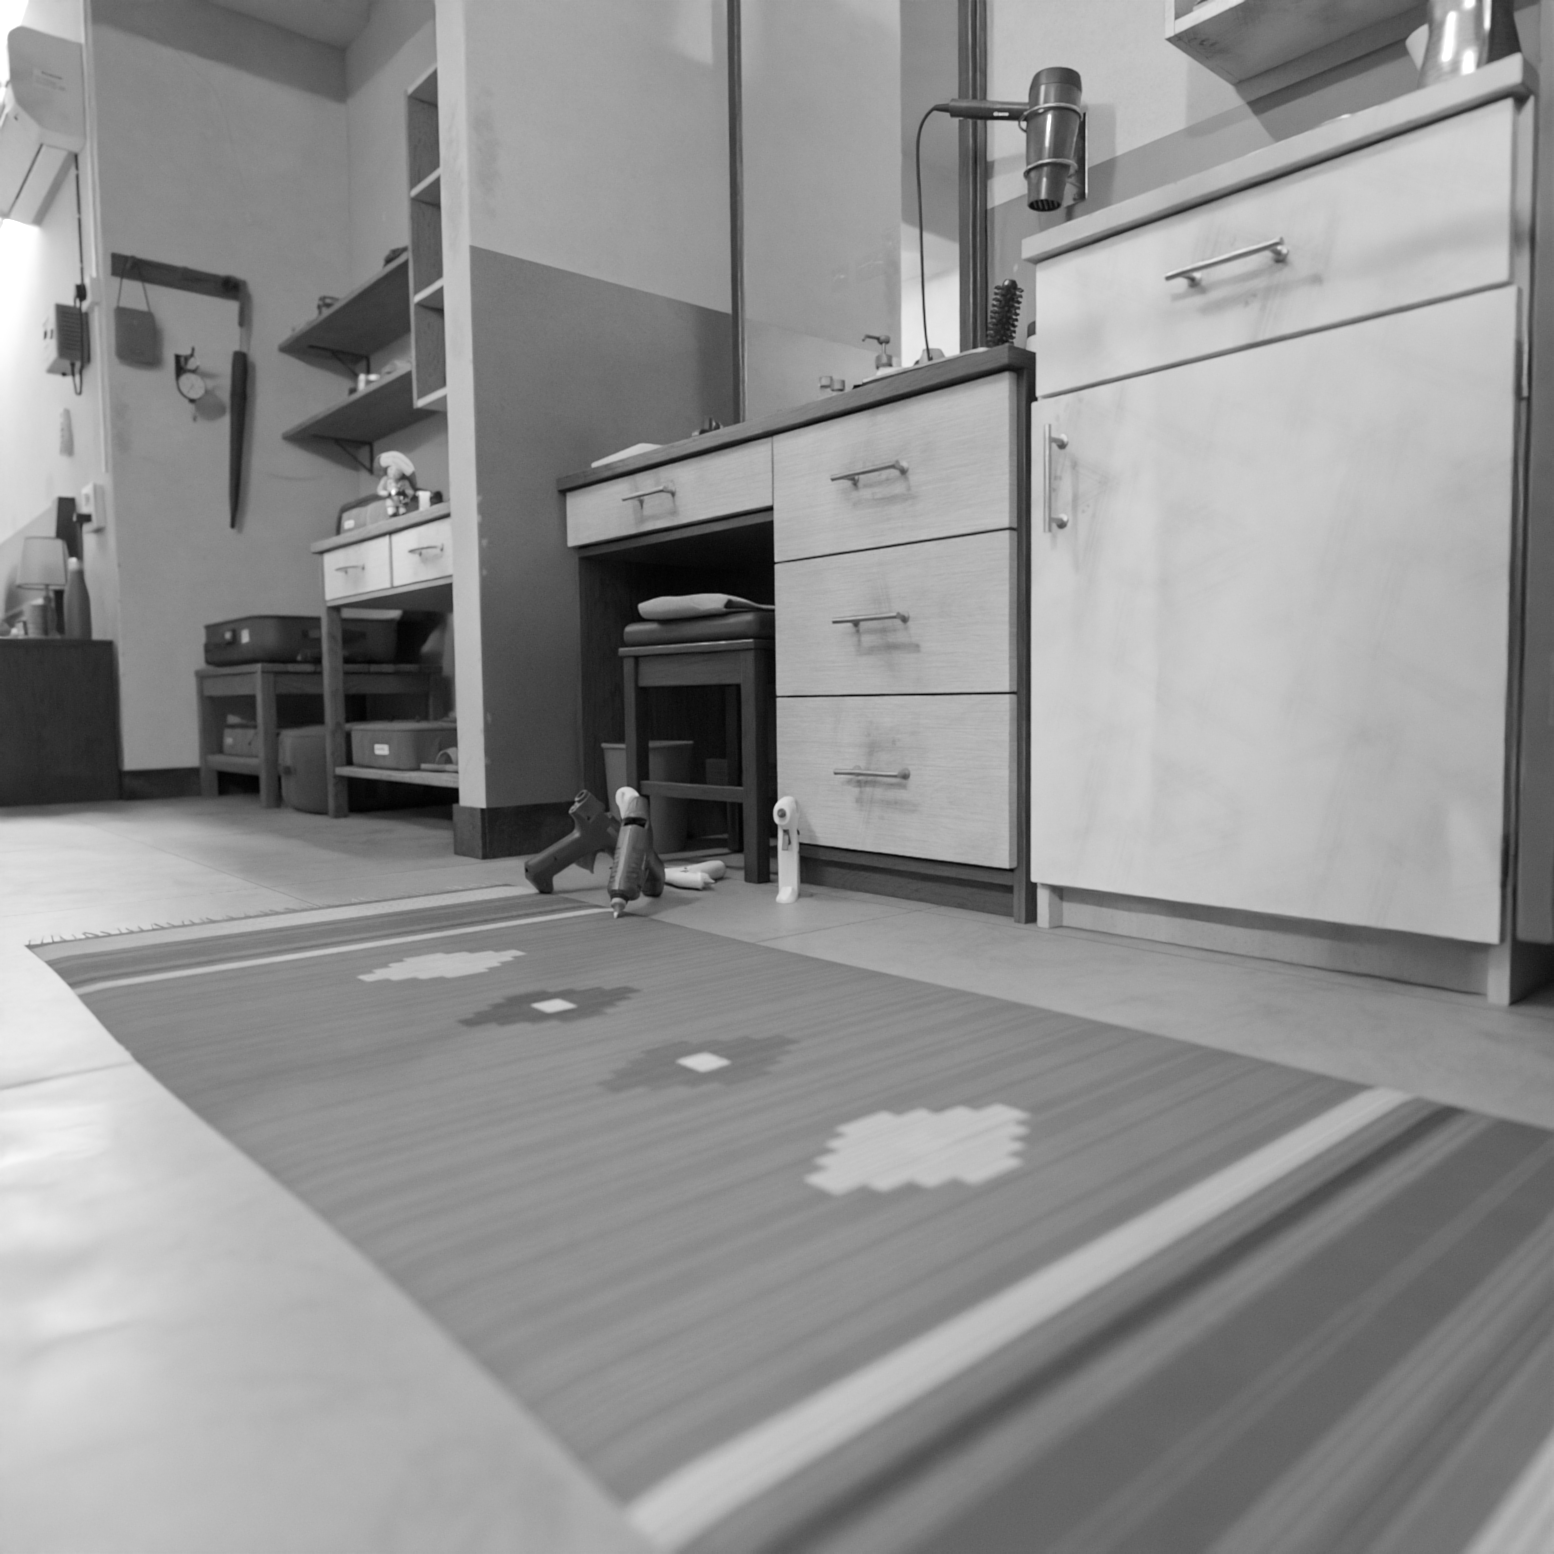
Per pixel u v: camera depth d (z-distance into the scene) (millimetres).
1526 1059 931
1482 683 1073
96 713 3677
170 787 3798
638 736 2084
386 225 3883
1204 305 1258
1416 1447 449
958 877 1591
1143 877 1353
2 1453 463
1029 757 1502
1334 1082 875
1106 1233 633
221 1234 654
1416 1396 482
